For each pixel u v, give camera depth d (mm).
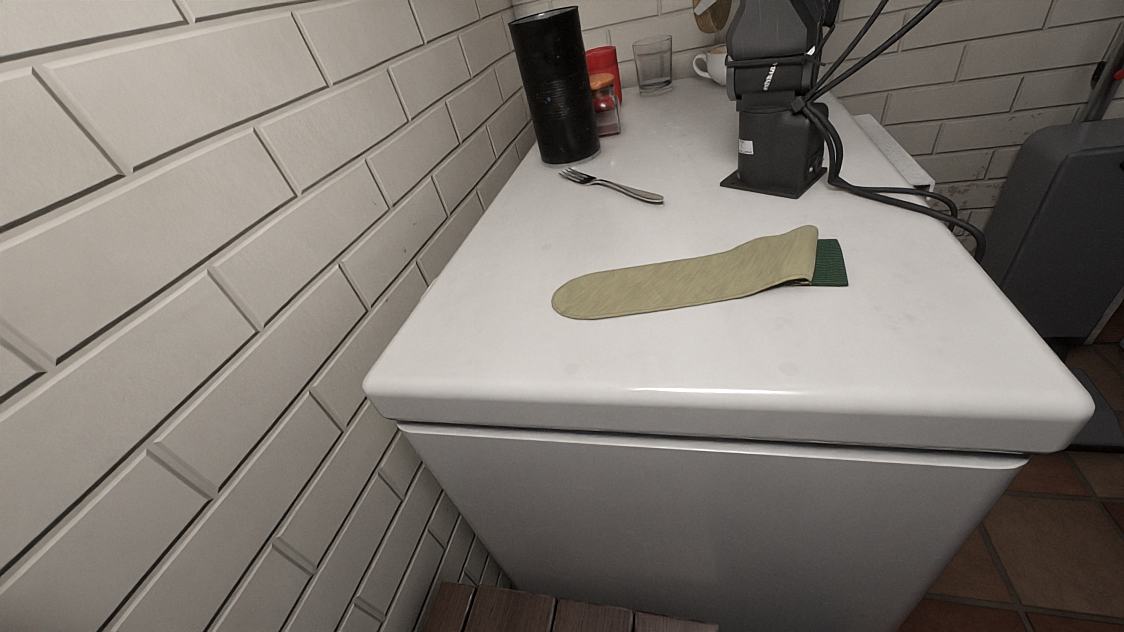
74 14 287
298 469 436
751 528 409
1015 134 949
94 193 294
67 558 277
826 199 470
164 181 333
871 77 936
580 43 615
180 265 342
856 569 418
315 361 459
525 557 574
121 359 306
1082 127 841
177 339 338
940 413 273
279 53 428
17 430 258
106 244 299
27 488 262
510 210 613
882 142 587
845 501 351
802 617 517
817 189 490
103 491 295
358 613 506
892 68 919
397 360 405
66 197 281
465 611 590
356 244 518
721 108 766
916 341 306
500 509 494
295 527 431
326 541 466
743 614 548
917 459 308
